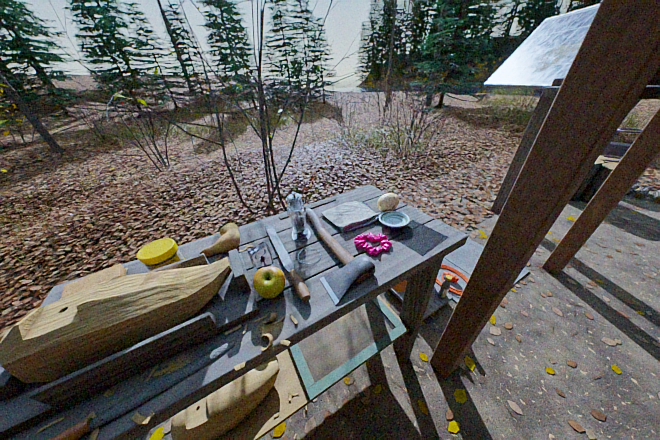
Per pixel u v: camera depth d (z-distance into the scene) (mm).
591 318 1186
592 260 1532
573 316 1205
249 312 433
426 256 558
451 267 1539
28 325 329
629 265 1474
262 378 742
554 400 911
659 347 1050
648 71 327
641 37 307
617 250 1591
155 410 324
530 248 527
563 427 842
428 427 866
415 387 979
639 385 934
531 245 516
